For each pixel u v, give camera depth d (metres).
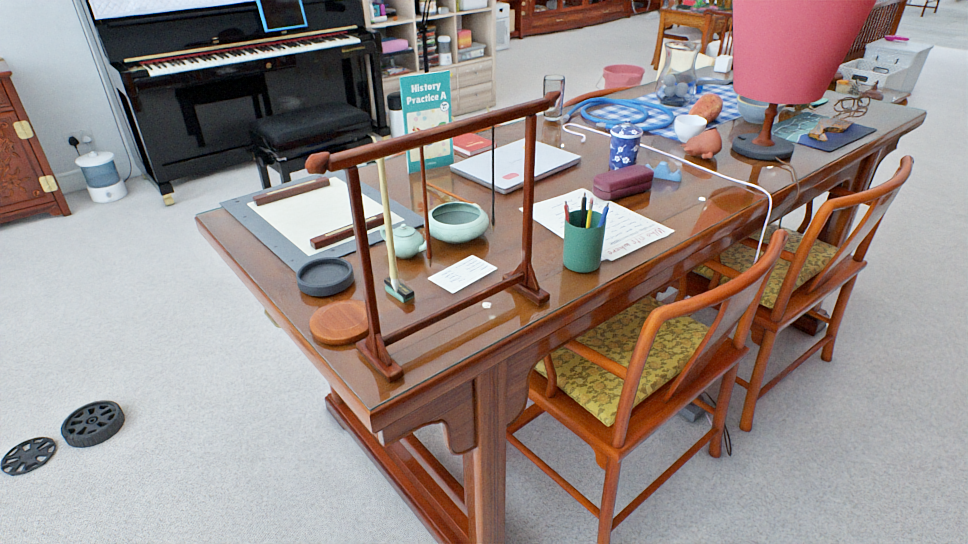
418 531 1.641
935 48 6.287
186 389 2.123
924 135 4.149
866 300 2.523
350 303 1.098
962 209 3.209
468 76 4.547
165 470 1.827
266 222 1.404
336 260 1.221
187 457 1.868
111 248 2.976
